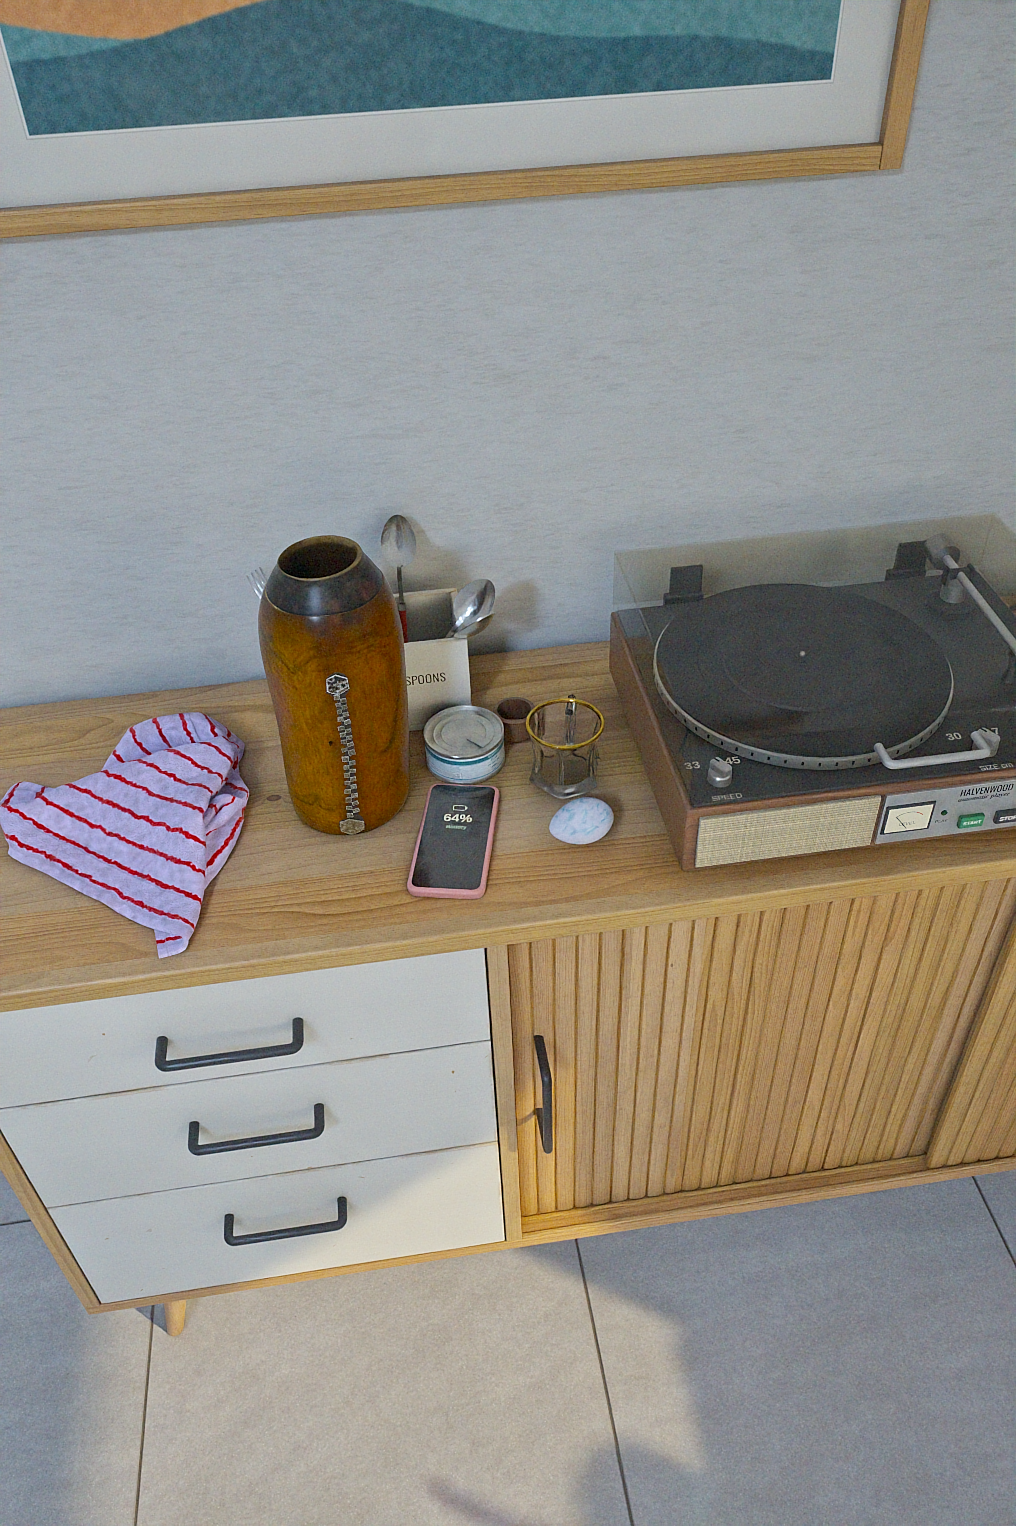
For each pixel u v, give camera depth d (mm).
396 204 1058
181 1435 1501
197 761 1192
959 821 1100
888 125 1075
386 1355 1568
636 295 1168
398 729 1123
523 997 1211
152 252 1077
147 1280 1417
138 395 1161
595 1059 1308
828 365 1247
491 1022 1186
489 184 1059
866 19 1027
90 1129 1201
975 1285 1613
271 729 1311
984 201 1157
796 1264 1643
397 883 1126
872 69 1054
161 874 1118
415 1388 1535
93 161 1012
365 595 1024
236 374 1162
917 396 1285
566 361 1202
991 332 1249
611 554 1361
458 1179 1369
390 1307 1616
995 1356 1542
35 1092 1149
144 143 1009
